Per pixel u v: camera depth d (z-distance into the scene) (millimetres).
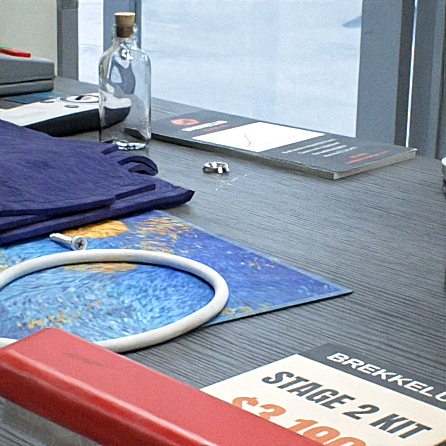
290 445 406
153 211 834
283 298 680
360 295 691
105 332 627
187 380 577
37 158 833
